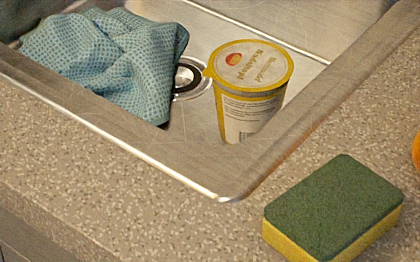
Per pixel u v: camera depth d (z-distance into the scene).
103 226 0.628
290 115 0.720
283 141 0.693
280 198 0.607
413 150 0.658
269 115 0.873
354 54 0.786
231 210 0.640
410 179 0.666
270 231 0.602
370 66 0.770
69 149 0.691
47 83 0.753
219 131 0.924
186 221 0.632
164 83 0.955
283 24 1.054
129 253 0.609
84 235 0.623
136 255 0.607
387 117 0.722
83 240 0.629
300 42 1.051
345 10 0.981
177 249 0.611
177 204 0.645
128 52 0.960
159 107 0.939
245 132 0.886
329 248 0.571
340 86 0.748
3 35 1.051
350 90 0.745
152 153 0.682
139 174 0.670
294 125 0.710
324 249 0.571
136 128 0.707
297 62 1.040
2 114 0.725
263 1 1.056
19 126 0.713
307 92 0.744
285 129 0.707
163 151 0.686
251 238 0.619
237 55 0.878
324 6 0.998
